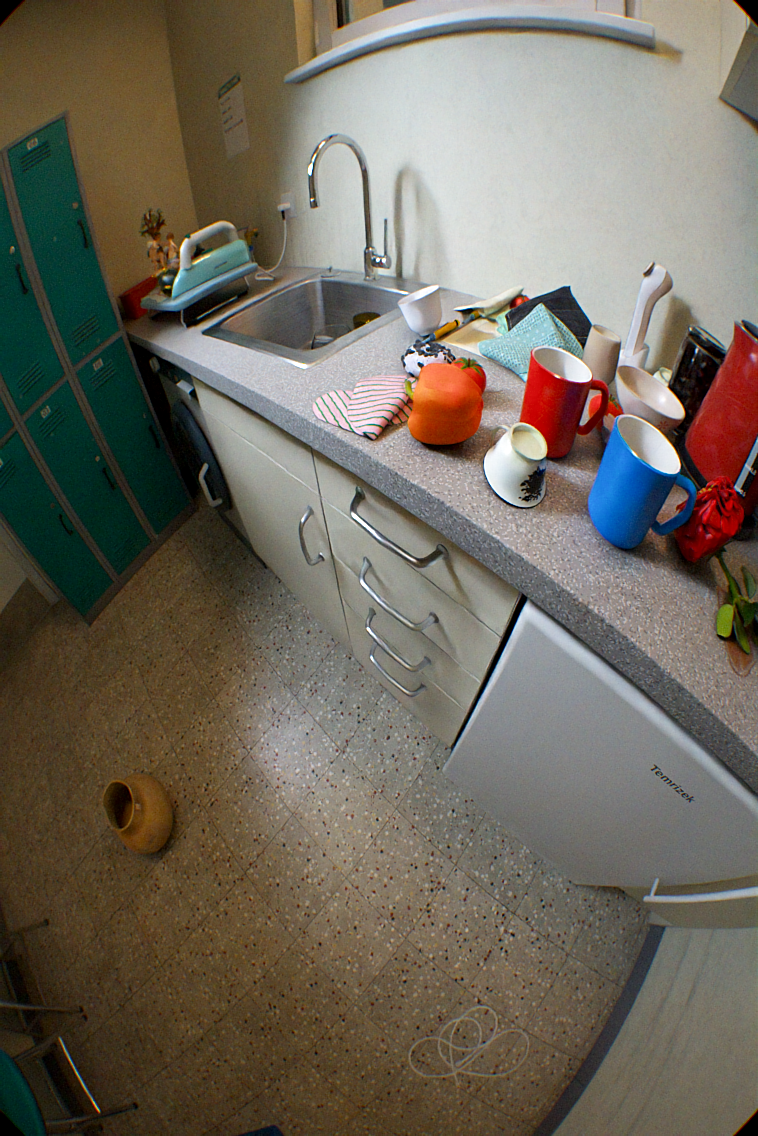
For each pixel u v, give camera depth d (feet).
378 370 1.671
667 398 1.279
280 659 4.137
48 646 4.276
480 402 1.195
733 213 0.695
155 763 3.396
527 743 1.601
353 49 1.348
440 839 2.975
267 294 2.860
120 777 3.250
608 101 0.847
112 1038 1.349
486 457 1.179
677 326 1.418
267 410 1.682
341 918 2.595
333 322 3.161
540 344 1.605
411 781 3.316
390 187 2.265
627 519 0.897
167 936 2.309
